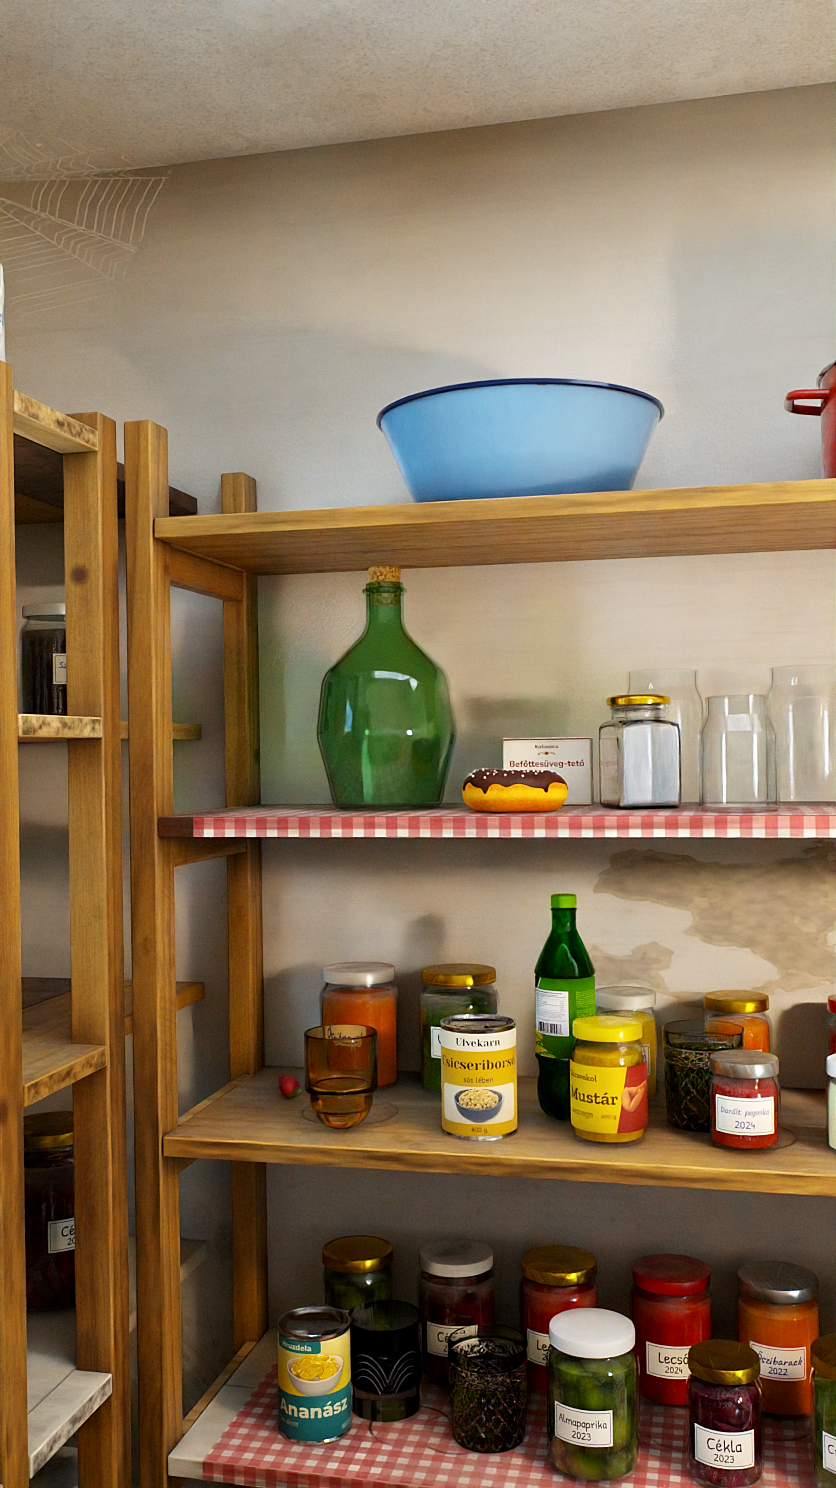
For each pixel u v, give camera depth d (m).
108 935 1.293
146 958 1.325
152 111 1.512
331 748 1.603
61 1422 1.194
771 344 1.483
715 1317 1.500
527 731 1.548
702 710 1.502
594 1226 1.532
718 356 1.497
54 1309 1.437
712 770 1.499
